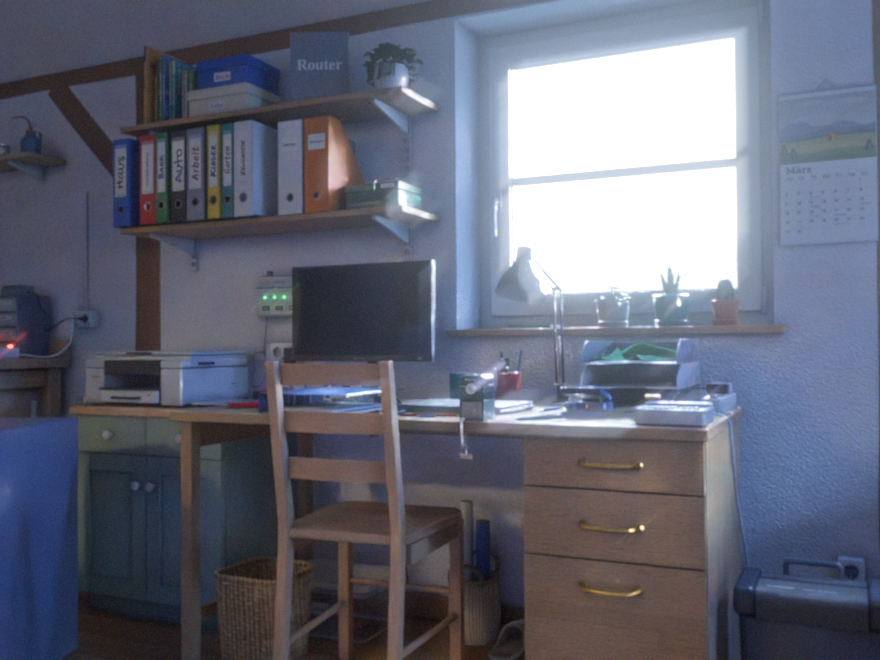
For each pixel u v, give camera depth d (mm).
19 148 3815
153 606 2930
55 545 2499
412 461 2976
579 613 1992
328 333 2925
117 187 3149
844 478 2406
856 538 2392
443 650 2620
